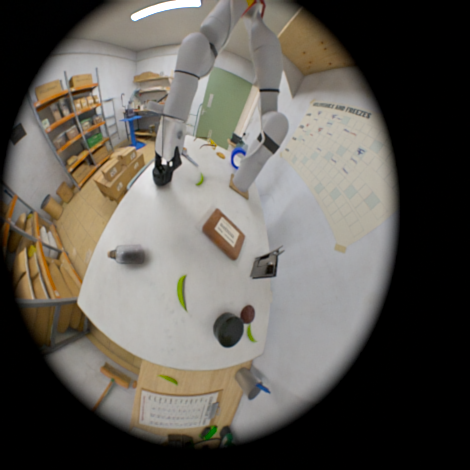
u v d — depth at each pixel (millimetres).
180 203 274
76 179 621
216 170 426
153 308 122
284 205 297
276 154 381
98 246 131
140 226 204
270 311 178
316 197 136
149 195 258
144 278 149
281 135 160
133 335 71
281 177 336
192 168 382
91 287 76
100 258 122
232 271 209
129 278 135
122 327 70
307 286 98
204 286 177
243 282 198
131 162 985
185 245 217
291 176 266
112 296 96
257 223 325
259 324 130
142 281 144
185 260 198
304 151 179
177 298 149
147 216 224
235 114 1438
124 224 190
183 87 107
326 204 96
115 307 87
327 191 92
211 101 1338
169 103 128
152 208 240
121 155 808
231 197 353
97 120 616
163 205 255
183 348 86
